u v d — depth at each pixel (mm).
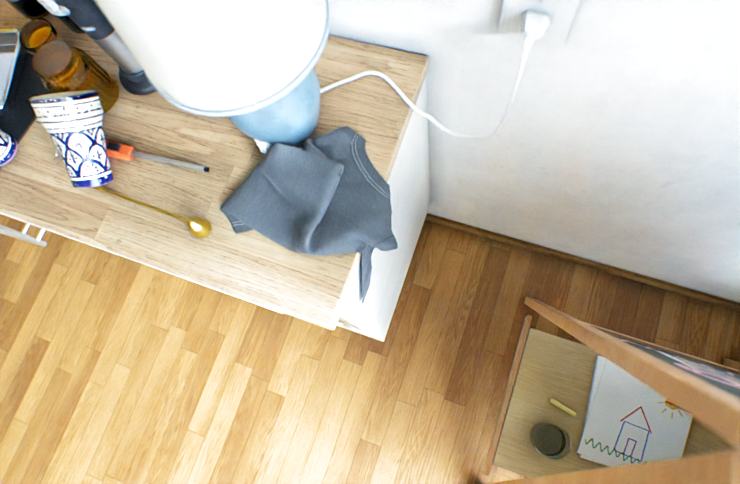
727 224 934
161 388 1506
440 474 1336
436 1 636
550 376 1147
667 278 1326
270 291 680
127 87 793
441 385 1398
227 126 761
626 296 1394
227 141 754
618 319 1381
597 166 894
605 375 1119
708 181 817
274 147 684
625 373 1114
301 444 1406
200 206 731
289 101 624
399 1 660
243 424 1443
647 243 1148
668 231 1049
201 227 697
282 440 1416
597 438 1087
